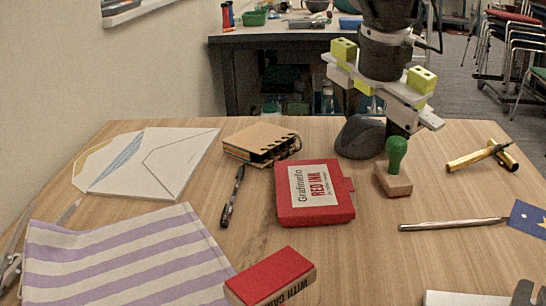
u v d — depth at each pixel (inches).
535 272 11.34
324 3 61.94
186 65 44.13
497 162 18.31
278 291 9.15
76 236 13.68
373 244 13.73
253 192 17.08
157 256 13.31
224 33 50.74
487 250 12.77
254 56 97.54
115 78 27.11
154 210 16.09
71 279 12.06
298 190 15.91
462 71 135.59
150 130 23.00
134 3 27.76
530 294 9.61
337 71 19.51
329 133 21.95
